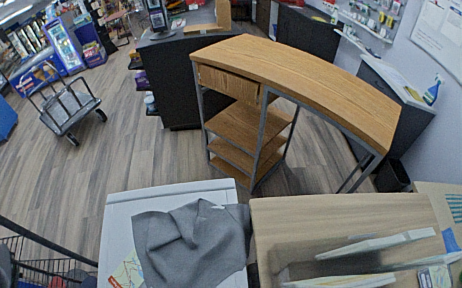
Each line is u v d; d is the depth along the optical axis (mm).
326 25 1366
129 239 660
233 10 3169
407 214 510
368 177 1582
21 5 1705
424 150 999
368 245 279
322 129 1818
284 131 1832
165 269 598
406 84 833
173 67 1260
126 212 696
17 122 2719
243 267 594
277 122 1261
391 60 960
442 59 445
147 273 607
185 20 1237
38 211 1814
